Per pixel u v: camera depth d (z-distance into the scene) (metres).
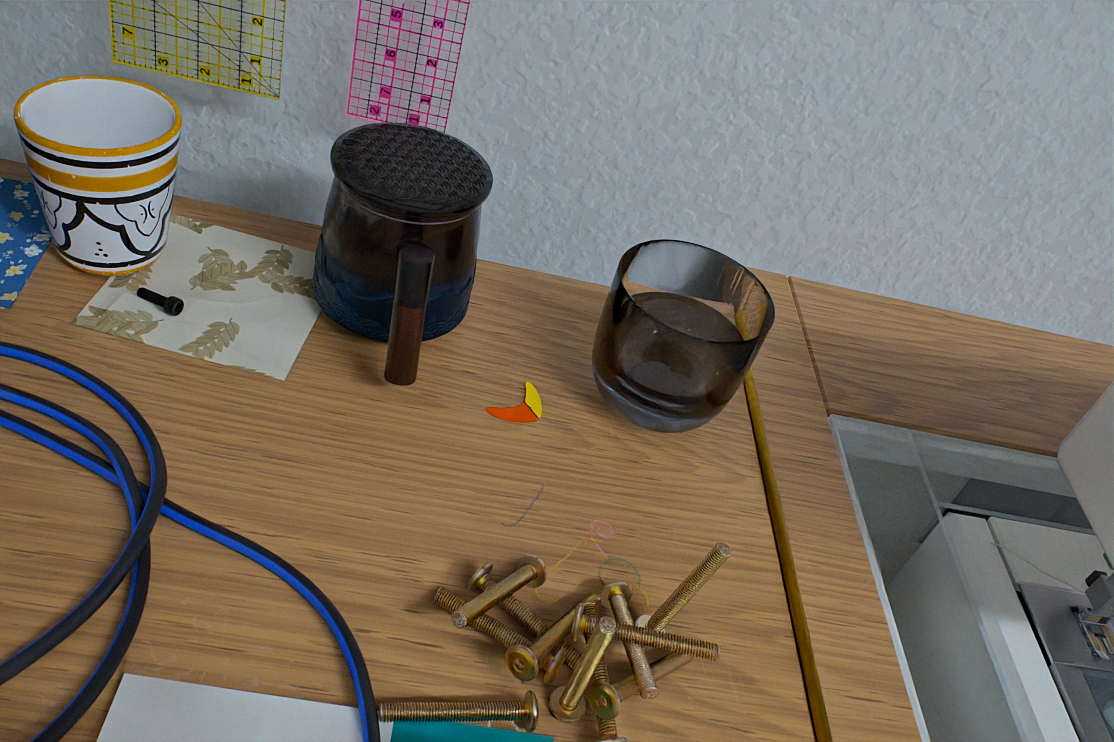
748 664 0.437
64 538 0.402
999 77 0.614
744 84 0.621
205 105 0.637
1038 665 0.479
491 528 0.461
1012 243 0.697
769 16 0.591
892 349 0.663
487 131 0.646
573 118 0.638
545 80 0.621
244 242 0.579
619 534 0.478
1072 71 0.611
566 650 0.411
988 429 0.620
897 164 0.656
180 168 0.669
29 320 0.490
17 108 0.473
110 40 0.609
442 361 0.543
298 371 0.509
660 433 0.541
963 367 0.668
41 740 0.333
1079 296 0.727
